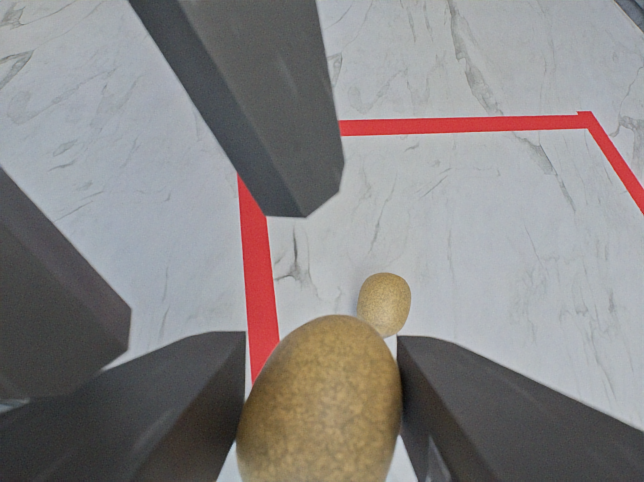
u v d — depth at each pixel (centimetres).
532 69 44.2
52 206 26.9
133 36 36.9
